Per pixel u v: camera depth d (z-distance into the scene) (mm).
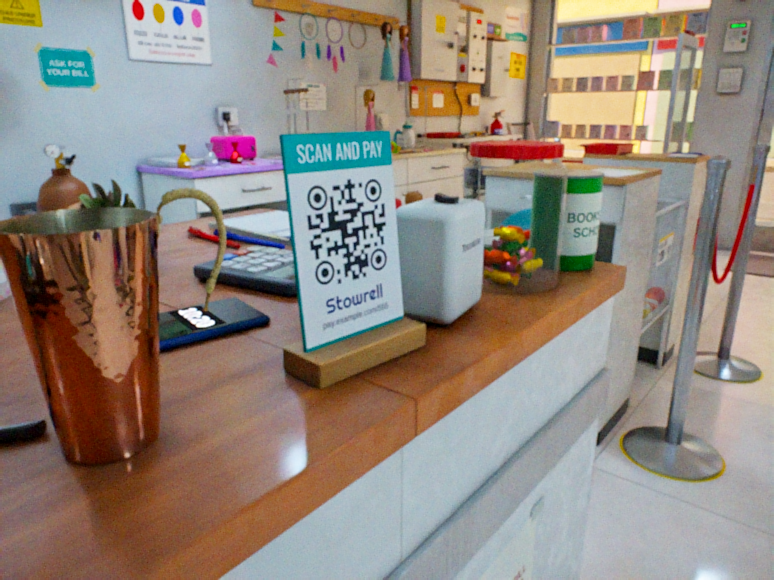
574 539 791
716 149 4486
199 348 461
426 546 442
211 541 262
